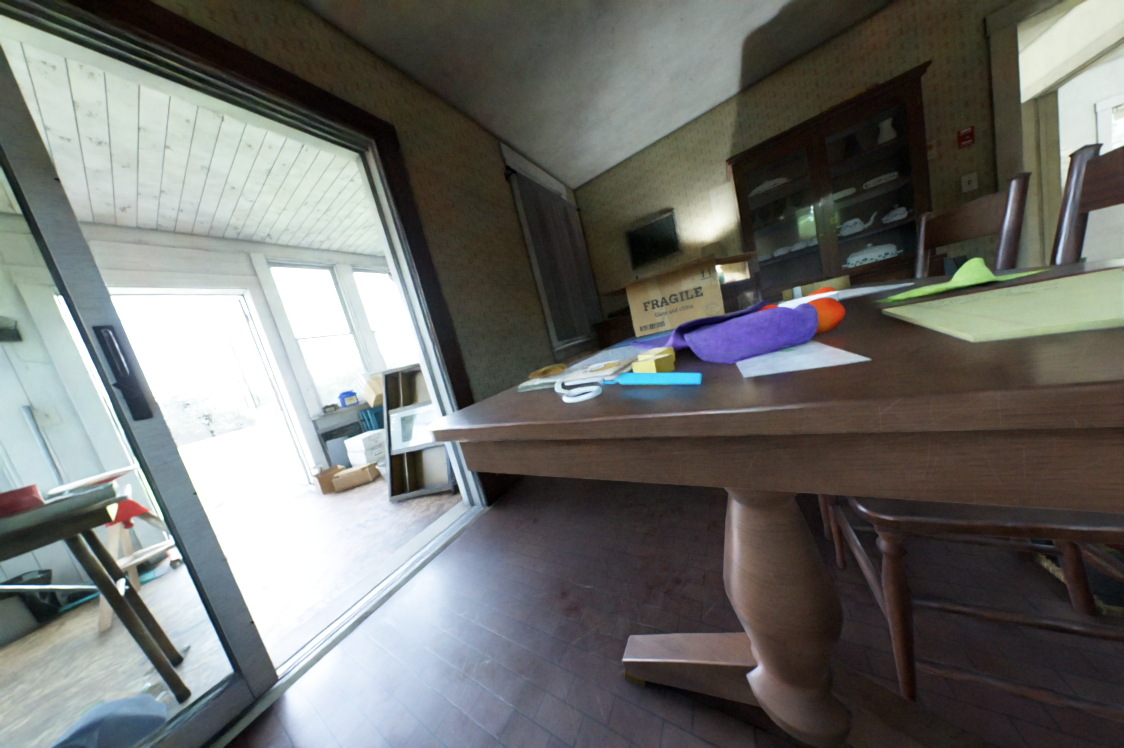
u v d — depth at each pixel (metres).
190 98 1.008
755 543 0.425
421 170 1.582
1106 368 0.147
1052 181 2.894
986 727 0.485
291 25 1.157
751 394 0.240
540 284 2.394
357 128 1.301
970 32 1.801
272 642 1.053
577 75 1.866
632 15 1.586
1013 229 0.598
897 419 0.175
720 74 2.164
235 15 1.015
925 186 1.802
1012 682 0.433
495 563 1.163
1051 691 0.416
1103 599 0.594
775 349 0.362
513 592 1.001
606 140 2.588
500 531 1.366
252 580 1.490
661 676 0.614
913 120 1.765
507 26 1.483
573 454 0.375
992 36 1.757
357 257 3.505
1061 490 0.181
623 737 0.582
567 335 2.596
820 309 0.388
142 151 1.639
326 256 3.230
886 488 0.224
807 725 0.431
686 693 0.624
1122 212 3.323
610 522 1.231
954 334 0.252
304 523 2.040
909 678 0.483
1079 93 3.673
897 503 0.451
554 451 0.391
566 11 1.484
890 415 0.176
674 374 0.331
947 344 0.239
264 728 0.771
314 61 1.209
